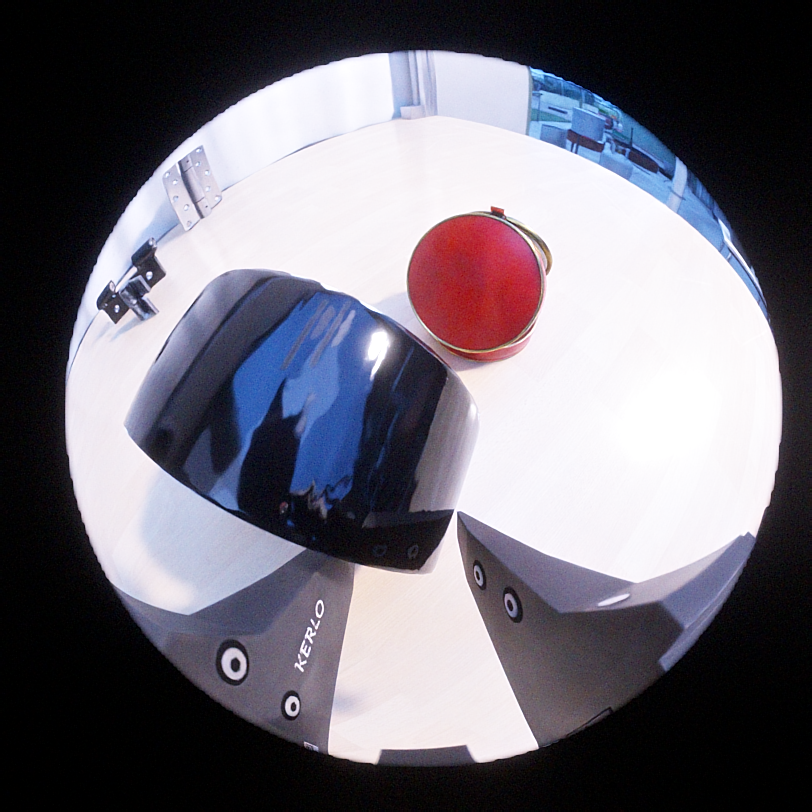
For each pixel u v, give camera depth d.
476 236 0.124
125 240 0.255
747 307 0.211
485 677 0.108
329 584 0.062
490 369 0.178
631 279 0.212
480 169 0.302
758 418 0.150
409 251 0.228
